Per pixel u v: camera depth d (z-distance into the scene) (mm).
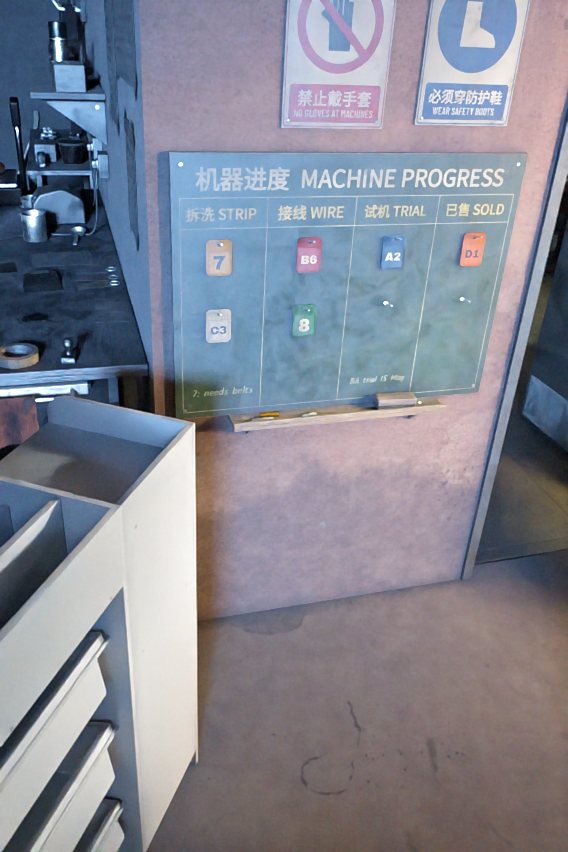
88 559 1081
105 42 2360
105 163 2747
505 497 2984
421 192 1779
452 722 2030
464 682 2153
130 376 1940
